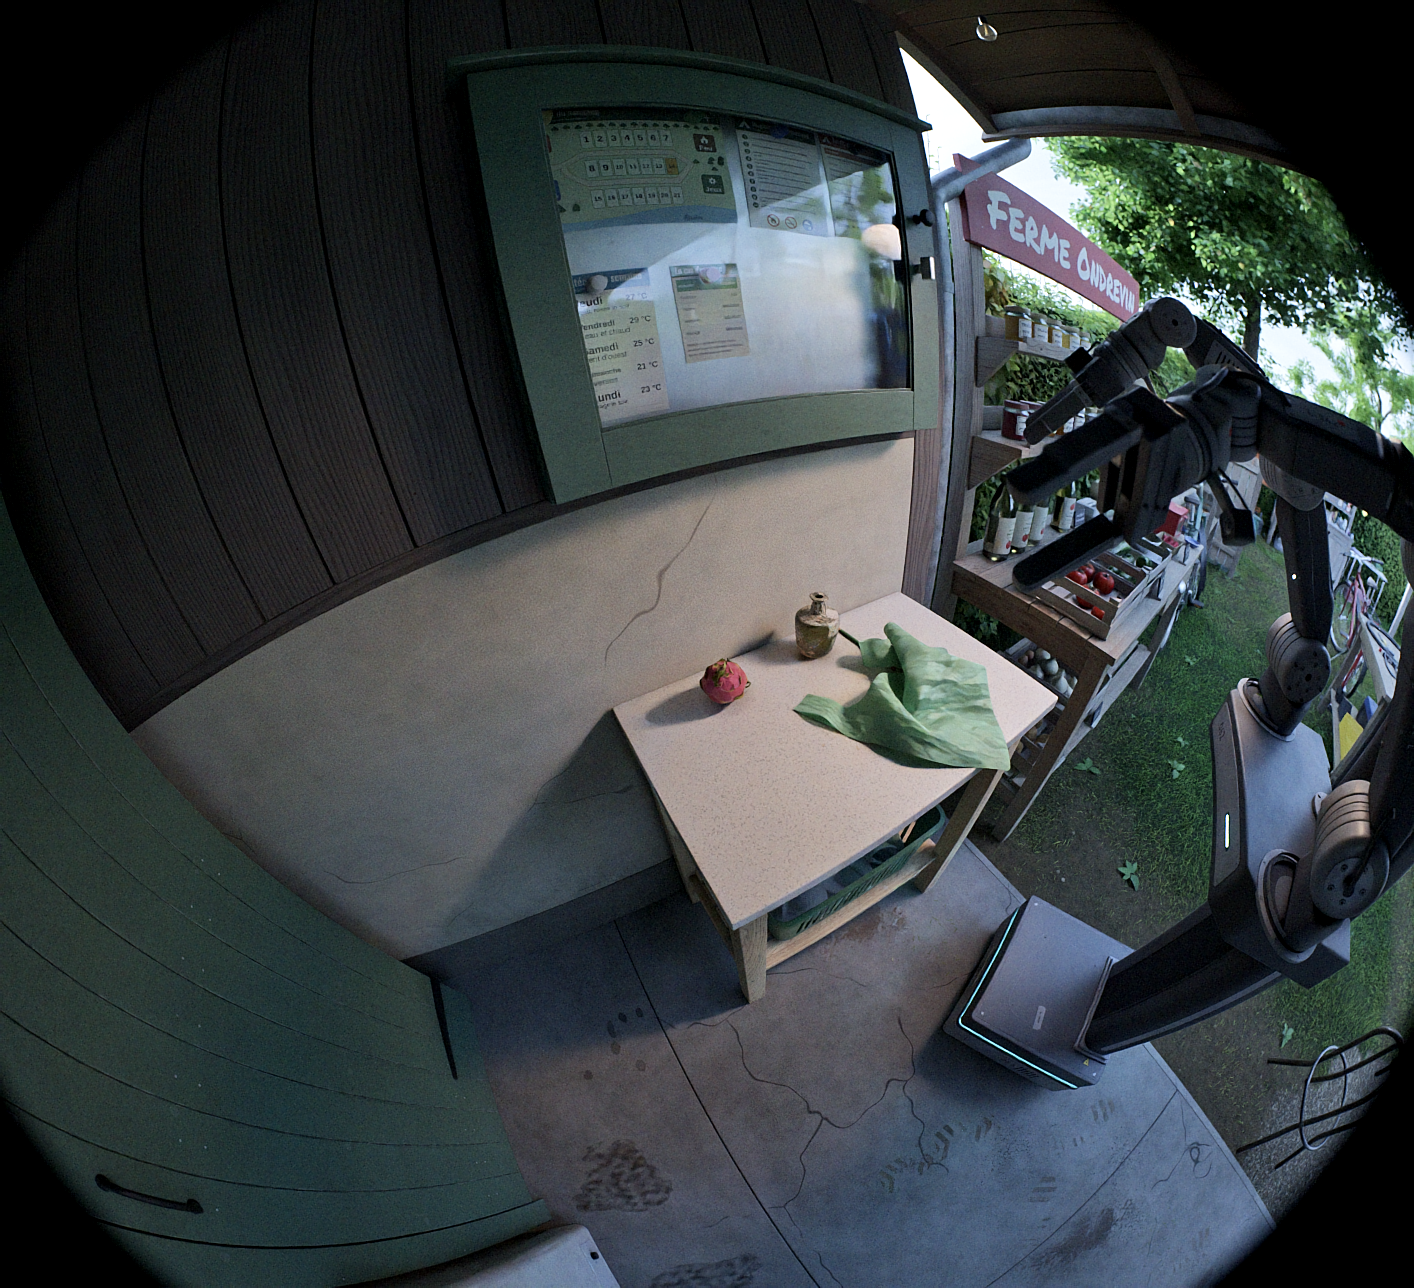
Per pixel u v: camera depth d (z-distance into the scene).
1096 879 1.072
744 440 0.587
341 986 0.604
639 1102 0.873
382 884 0.839
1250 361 0.147
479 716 0.735
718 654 0.891
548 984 1.165
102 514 0.246
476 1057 0.899
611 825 1.045
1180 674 1.625
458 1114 0.654
